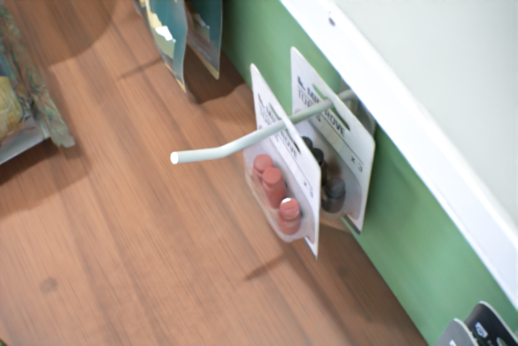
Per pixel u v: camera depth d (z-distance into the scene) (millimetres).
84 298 441
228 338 429
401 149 101
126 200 475
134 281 447
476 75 106
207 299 441
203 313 437
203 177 484
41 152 494
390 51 108
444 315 385
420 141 95
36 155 493
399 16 112
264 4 424
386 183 382
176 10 438
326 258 454
